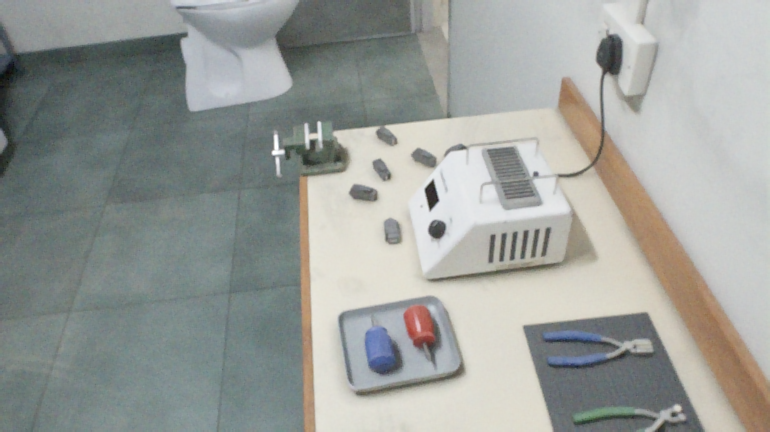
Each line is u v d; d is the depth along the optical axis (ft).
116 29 10.917
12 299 6.910
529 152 3.088
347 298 2.937
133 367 6.135
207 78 9.474
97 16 10.711
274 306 6.629
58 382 6.042
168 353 6.242
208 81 9.516
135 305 6.746
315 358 2.693
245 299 6.726
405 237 3.221
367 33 11.030
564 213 2.756
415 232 3.139
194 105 9.617
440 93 9.631
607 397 2.453
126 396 5.887
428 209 3.109
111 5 10.611
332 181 3.601
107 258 7.323
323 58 10.708
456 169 3.024
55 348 6.360
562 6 3.892
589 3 3.471
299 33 10.879
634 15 2.867
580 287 2.902
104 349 6.319
